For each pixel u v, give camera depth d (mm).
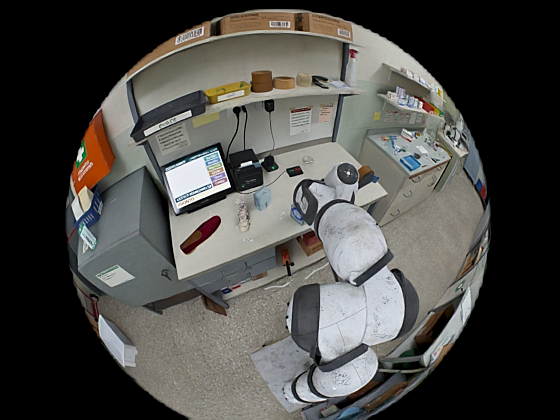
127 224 645
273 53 676
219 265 822
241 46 585
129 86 423
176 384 1044
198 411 861
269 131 1069
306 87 766
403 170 1209
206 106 653
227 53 594
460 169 2286
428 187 1755
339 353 225
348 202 387
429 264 1684
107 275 671
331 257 284
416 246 1823
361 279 246
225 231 912
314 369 320
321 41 654
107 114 459
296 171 1114
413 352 983
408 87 1074
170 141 830
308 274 1709
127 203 712
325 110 1087
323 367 220
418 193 1690
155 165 867
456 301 974
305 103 997
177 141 853
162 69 495
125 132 638
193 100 708
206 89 717
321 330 224
